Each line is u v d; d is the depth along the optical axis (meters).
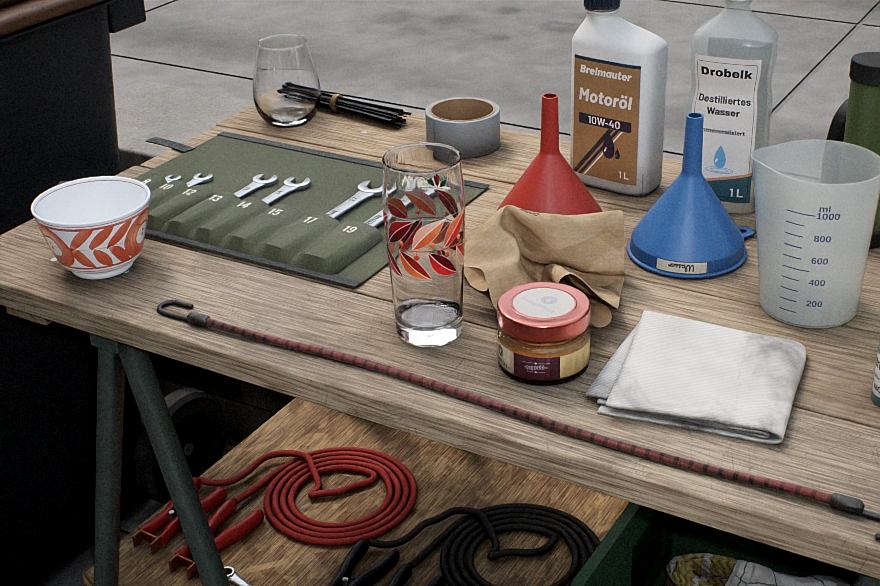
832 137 1.570
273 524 1.696
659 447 1.032
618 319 1.217
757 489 0.979
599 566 1.360
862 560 0.925
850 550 0.926
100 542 1.517
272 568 1.626
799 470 0.998
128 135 2.204
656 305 1.239
